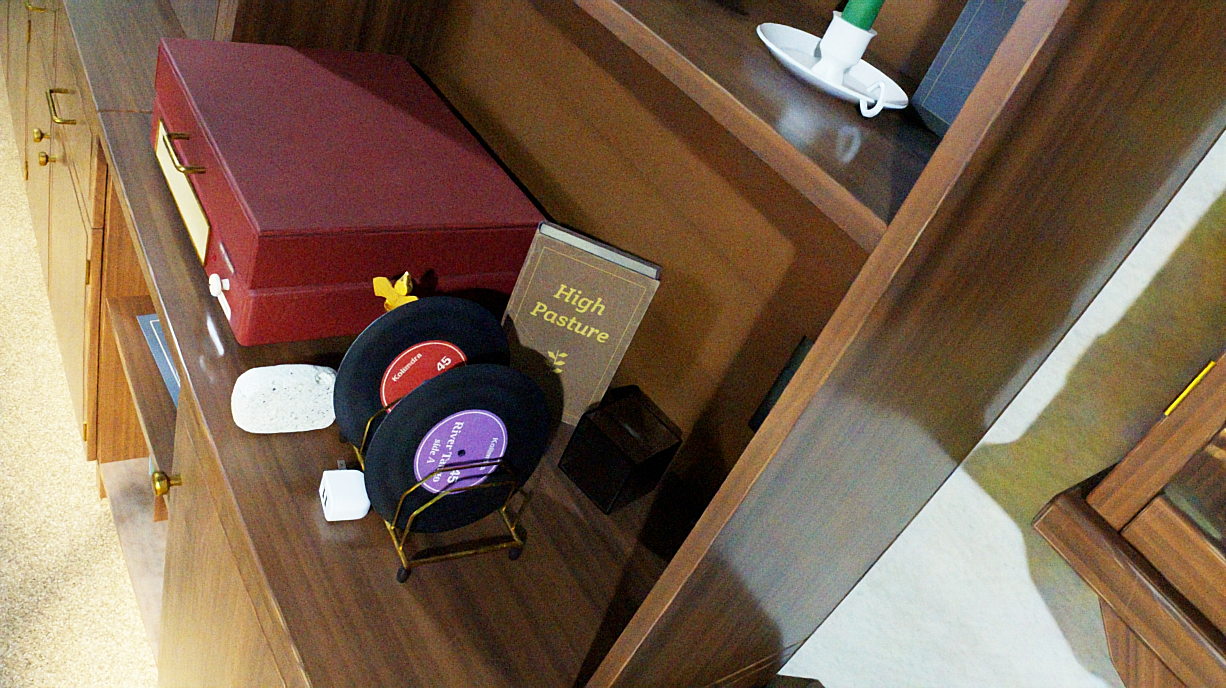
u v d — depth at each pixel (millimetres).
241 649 782
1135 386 622
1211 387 453
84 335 1375
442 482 766
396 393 801
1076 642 671
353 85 1082
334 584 716
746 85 508
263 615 716
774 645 803
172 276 927
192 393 816
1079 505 514
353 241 855
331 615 693
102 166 1176
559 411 974
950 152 381
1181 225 586
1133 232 570
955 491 749
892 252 409
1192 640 458
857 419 512
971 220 416
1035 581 696
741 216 879
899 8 716
